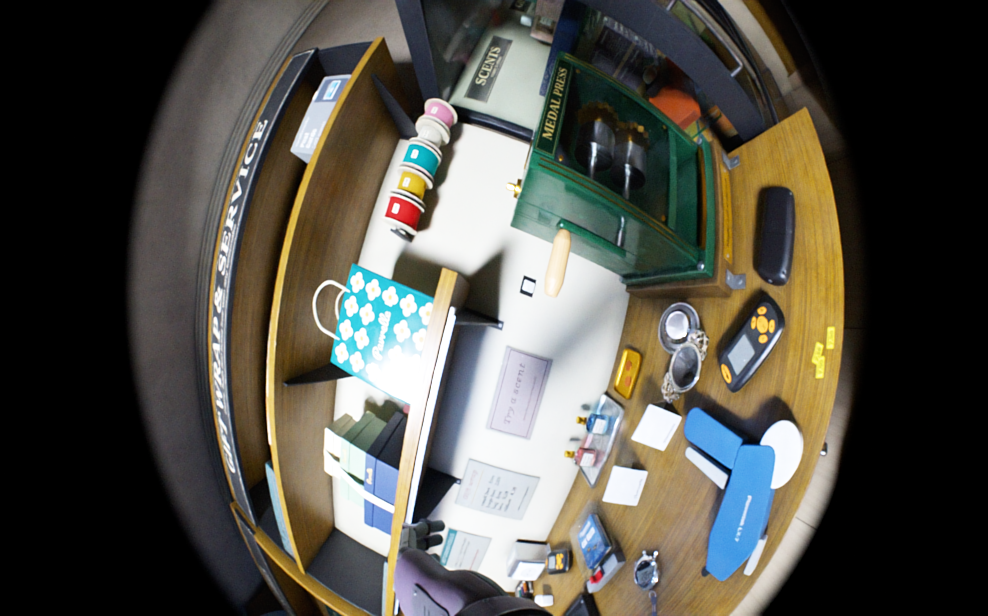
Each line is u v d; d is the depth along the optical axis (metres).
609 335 0.557
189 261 0.344
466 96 0.555
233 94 0.345
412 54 0.365
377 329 0.358
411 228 0.448
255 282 0.422
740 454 0.127
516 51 0.570
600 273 0.560
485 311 0.541
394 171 0.538
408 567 0.091
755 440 0.124
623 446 0.408
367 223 0.521
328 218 0.365
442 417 0.527
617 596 0.197
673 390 0.301
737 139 0.357
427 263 0.536
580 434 0.545
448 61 0.450
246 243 0.360
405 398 0.352
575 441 0.544
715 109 0.359
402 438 0.400
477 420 0.532
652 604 0.125
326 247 0.382
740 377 0.173
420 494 0.424
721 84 0.164
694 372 0.284
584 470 0.508
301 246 0.306
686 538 0.157
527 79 0.568
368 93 0.344
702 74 0.178
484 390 0.535
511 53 0.569
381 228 0.532
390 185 0.536
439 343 0.288
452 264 0.540
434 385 0.293
